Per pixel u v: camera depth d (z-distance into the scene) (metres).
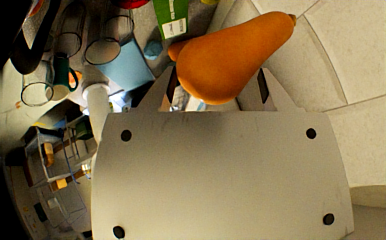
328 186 0.062
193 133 0.067
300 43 0.202
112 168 0.051
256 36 0.105
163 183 0.054
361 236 0.128
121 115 0.065
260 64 0.124
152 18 0.277
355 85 0.154
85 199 1.590
